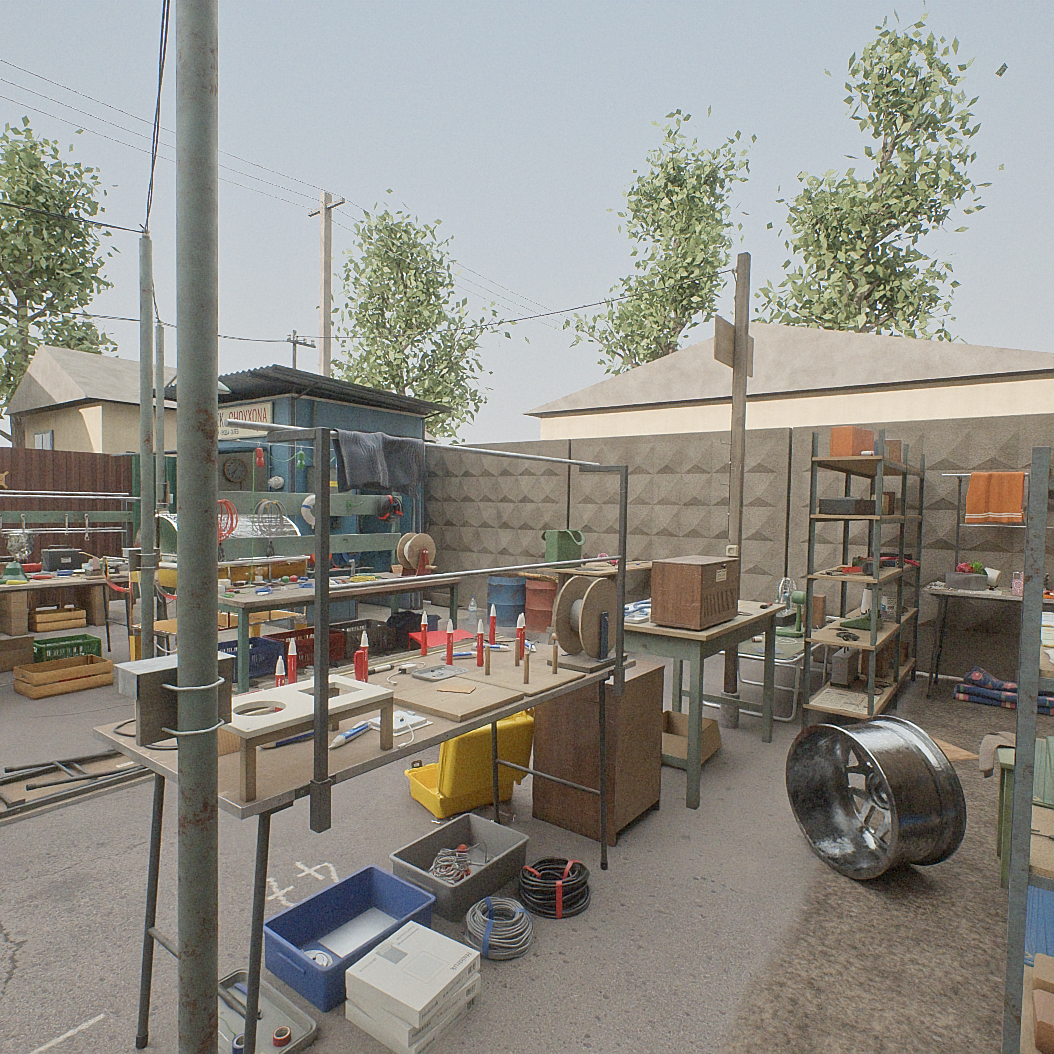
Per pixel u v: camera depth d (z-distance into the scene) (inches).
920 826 85.02
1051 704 164.85
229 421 48.76
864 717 140.09
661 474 252.64
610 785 97.83
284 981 68.99
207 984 41.89
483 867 83.12
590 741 99.76
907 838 84.43
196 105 39.32
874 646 139.17
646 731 104.95
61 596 272.31
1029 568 52.77
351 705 52.57
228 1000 52.14
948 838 87.57
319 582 48.22
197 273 39.74
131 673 40.39
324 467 47.99
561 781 94.74
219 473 318.70
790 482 227.39
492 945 73.03
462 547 314.04
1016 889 53.72
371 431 285.02
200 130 39.50
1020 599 164.24
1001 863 89.18
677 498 248.60
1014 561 187.63
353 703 52.72
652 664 109.58
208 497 40.71
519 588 272.94
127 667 41.38
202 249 39.85
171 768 51.31
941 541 197.44
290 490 254.70
